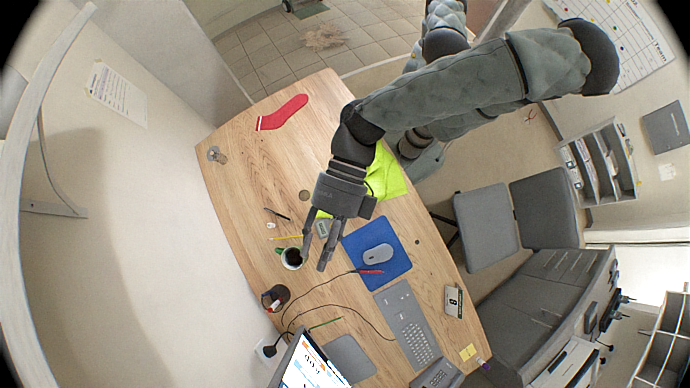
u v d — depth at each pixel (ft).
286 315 2.377
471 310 2.378
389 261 2.430
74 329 0.287
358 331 2.362
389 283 2.419
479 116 1.763
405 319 2.319
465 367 2.290
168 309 1.071
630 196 2.396
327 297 2.402
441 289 2.409
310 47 5.360
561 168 2.110
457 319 2.369
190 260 1.612
